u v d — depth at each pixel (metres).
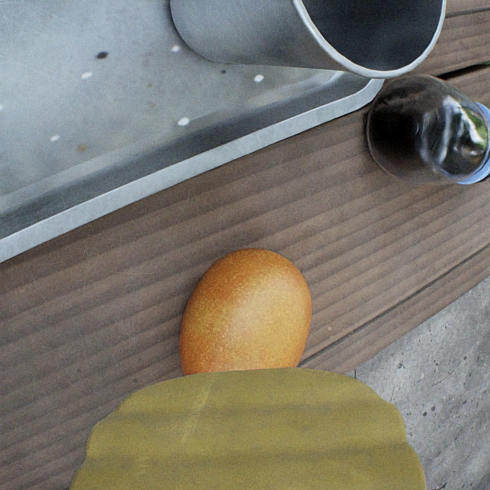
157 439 0.166
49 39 0.224
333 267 0.325
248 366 0.240
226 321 0.241
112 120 0.244
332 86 0.295
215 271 0.256
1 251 0.209
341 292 0.331
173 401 0.187
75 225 0.223
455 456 1.788
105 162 0.245
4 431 0.241
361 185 0.326
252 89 0.275
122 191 0.231
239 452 0.160
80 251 0.249
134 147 0.251
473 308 1.681
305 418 0.171
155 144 0.255
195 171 0.246
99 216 0.228
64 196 0.231
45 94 0.227
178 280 0.276
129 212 0.258
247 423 0.171
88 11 0.230
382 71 0.189
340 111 0.281
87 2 0.229
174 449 0.162
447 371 1.665
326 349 0.332
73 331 0.252
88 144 0.241
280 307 0.246
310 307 0.262
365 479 0.142
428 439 1.682
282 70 0.282
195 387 0.193
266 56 0.213
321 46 0.175
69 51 0.229
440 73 0.348
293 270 0.260
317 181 0.309
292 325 0.248
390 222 0.343
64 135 0.235
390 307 0.354
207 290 0.251
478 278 0.400
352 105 0.285
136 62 0.245
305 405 0.180
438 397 1.666
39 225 0.215
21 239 0.212
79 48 0.231
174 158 0.246
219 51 0.236
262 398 0.185
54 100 0.230
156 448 0.163
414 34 0.207
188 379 0.199
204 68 0.262
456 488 1.840
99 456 0.161
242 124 0.268
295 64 0.210
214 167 0.251
